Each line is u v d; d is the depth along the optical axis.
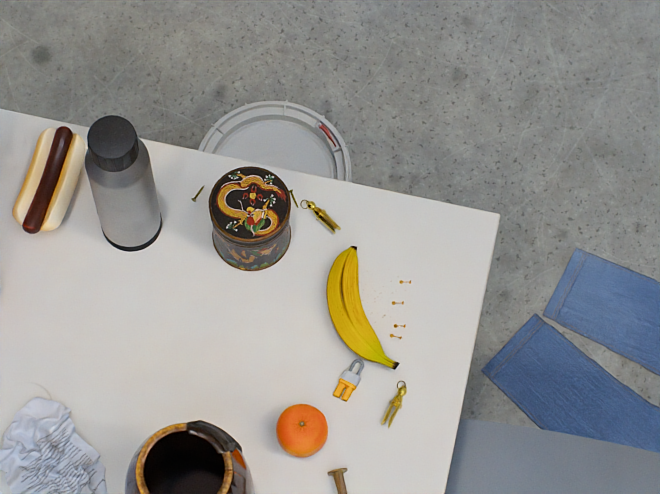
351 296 2.004
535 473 2.256
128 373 1.996
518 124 2.959
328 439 1.968
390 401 1.976
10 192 2.086
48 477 1.944
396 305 2.034
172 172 2.099
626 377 2.779
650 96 2.984
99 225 2.070
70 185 2.053
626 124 2.962
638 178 2.921
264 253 2.007
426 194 2.904
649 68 3.006
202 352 2.007
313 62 3.002
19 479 1.925
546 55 3.013
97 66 2.993
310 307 2.032
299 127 2.705
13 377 1.992
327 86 2.983
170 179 2.095
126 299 2.032
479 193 2.906
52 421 1.955
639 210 2.897
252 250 1.989
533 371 2.778
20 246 2.058
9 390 1.986
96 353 2.005
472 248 2.065
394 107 2.969
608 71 3.002
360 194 2.091
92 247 2.058
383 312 2.030
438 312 2.031
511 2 3.055
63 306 2.028
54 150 2.062
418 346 2.014
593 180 2.918
